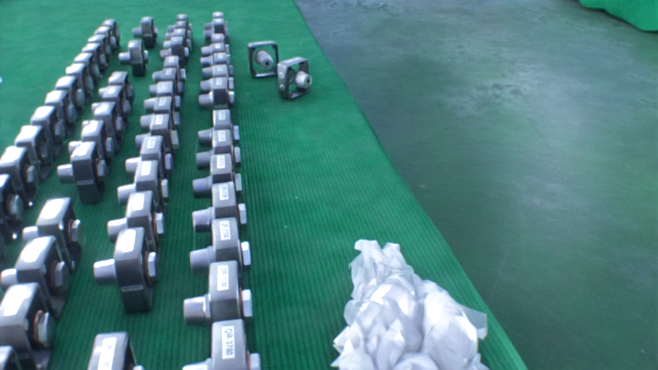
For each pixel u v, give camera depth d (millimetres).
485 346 459
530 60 1655
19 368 395
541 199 963
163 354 460
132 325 490
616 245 841
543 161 1087
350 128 855
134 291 489
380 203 662
